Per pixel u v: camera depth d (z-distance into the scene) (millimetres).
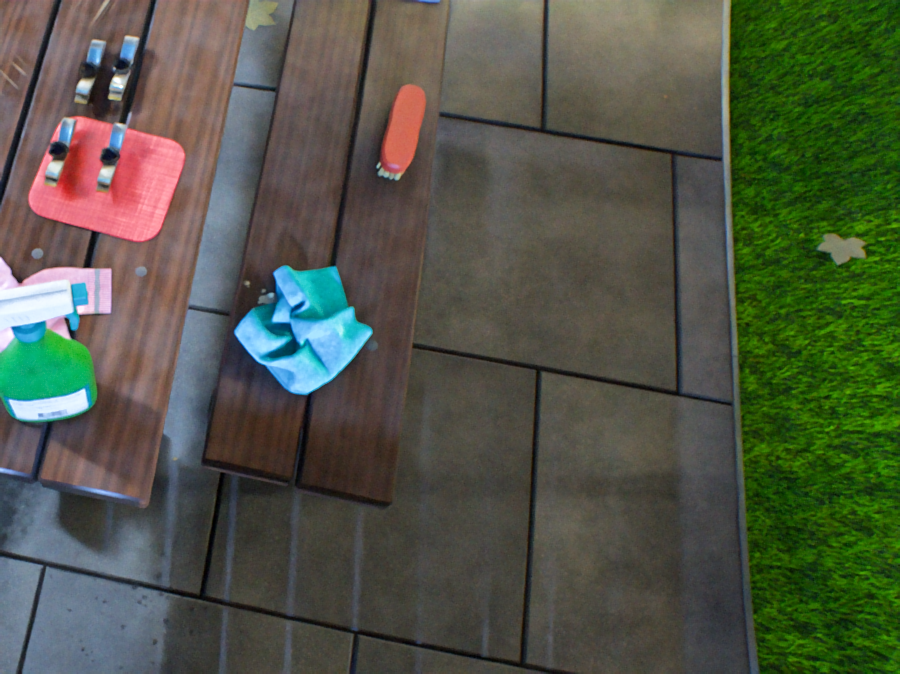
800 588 1587
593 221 1872
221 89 1122
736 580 1591
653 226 1860
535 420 1726
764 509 1634
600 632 1572
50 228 1062
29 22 1177
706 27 2041
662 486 1660
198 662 1591
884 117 1934
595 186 1902
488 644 1576
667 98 1977
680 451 1682
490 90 2007
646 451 1686
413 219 1388
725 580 1592
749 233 1854
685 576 1598
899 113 1932
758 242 1841
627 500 1654
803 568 1599
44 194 1078
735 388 1719
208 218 1922
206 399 1771
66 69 1146
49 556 1672
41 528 1693
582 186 1904
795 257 1829
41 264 1044
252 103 2025
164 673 1587
